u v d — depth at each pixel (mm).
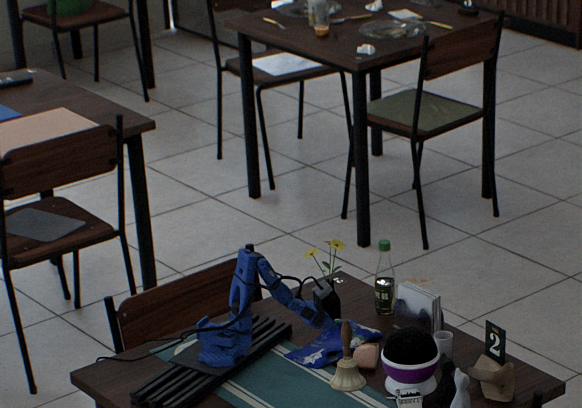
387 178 6382
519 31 8202
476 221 5968
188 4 8182
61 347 5093
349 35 5643
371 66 5392
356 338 3454
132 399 3245
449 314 5261
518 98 7259
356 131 5536
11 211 4970
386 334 3526
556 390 3301
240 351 3359
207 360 3319
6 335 5177
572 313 5252
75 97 5065
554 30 8001
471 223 5951
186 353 3378
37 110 4956
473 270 5572
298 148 6713
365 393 3281
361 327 3476
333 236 5862
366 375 3355
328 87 7450
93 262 5688
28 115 4914
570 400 4727
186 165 6553
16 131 4776
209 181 6385
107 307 3517
